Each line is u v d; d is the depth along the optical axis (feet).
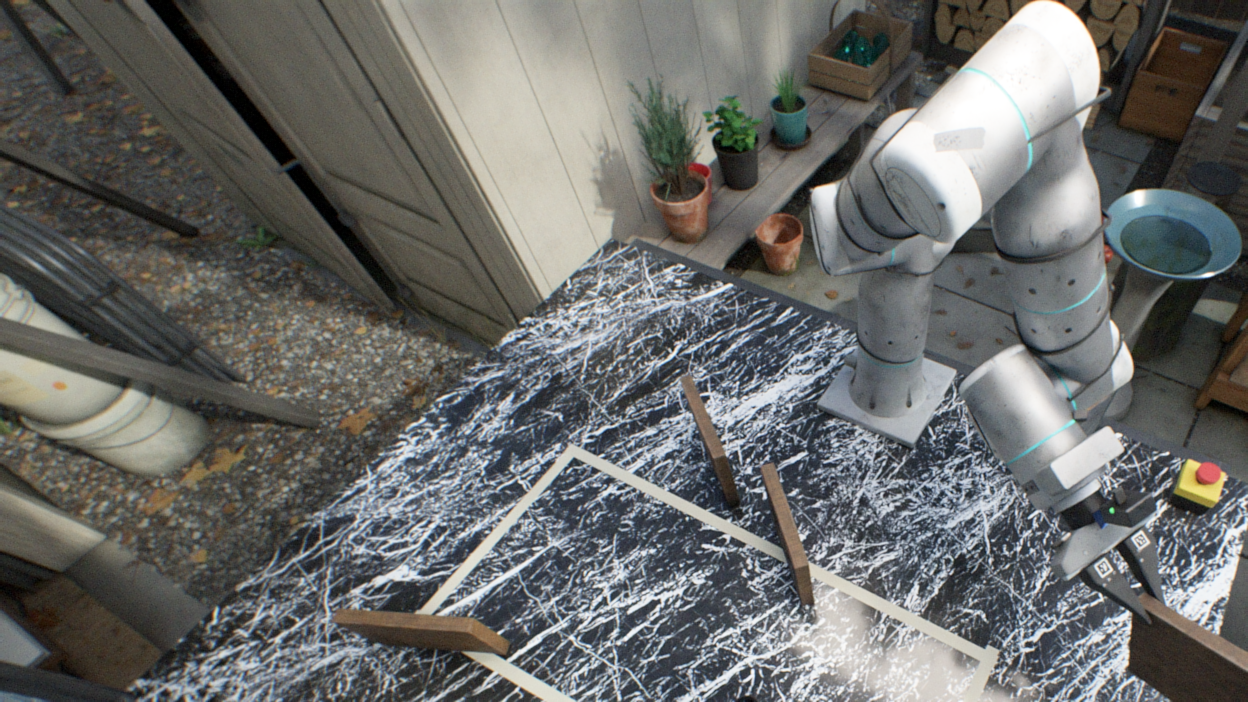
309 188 8.135
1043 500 2.490
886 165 1.766
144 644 5.999
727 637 3.348
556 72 5.244
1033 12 1.658
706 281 4.631
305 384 7.509
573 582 3.494
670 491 3.776
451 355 7.735
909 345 3.526
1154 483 3.817
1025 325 2.397
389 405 7.365
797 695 3.205
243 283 8.315
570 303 4.518
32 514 5.957
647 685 3.226
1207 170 6.344
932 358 4.298
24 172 9.413
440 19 4.352
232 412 7.304
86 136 9.849
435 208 5.774
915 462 3.882
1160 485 3.811
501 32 4.733
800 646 3.327
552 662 3.280
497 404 4.082
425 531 3.641
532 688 3.215
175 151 9.675
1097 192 1.951
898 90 8.353
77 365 5.922
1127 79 9.792
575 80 5.424
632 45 5.760
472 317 7.403
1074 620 3.401
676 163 5.695
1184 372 7.665
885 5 11.939
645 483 3.801
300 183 8.026
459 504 3.727
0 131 9.902
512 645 3.322
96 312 6.160
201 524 6.595
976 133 1.646
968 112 1.642
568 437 3.960
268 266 8.460
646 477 3.822
